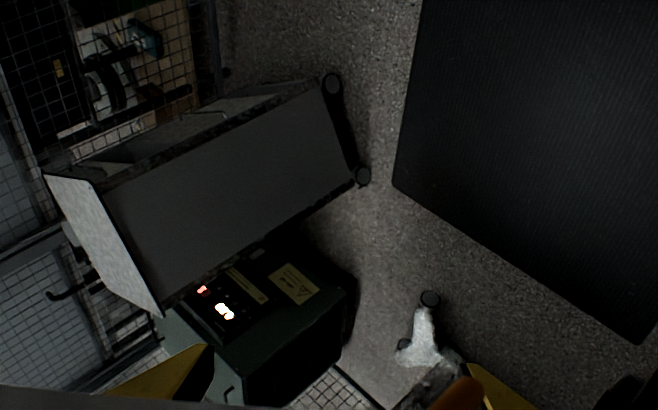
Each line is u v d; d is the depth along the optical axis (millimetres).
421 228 2053
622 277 1558
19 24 1704
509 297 1913
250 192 1782
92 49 3228
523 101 1502
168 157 1601
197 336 2300
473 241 1899
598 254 1576
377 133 1966
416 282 2239
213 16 2102
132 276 1642
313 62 2019
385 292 2433
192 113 1912
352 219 2334
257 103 1832
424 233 2055
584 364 1825
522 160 1596
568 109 1425
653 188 1370
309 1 1883
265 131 1797
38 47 1789
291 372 2503
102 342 2753
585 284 1658
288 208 1878
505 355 2080
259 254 2585
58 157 2055
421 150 1851
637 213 1433
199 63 2575
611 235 1516
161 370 140
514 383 2124
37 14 1651
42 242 2081
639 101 1292
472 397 71
